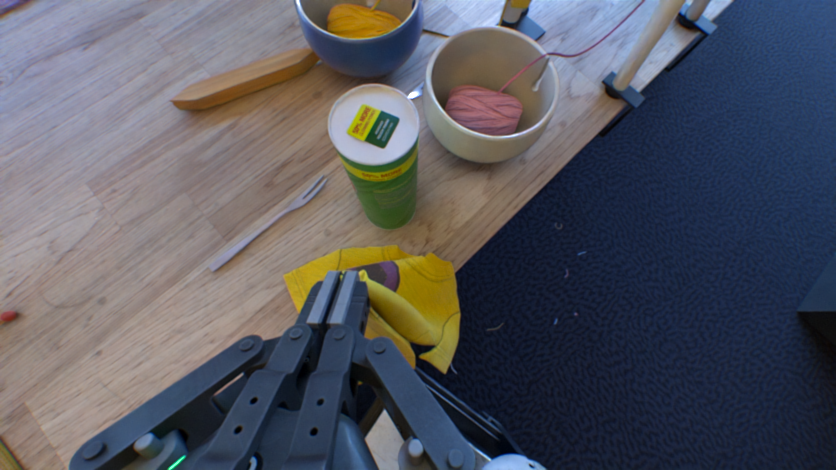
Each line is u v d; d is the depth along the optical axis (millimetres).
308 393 106
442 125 333
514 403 1035
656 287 1157
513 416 1025
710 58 1440
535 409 1033
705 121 1352
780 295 1173
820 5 1560
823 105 1405
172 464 103
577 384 1059
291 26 458
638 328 1116
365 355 129
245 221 382
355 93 231
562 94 451
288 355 123
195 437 116
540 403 1039
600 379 1067
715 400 1068
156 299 355
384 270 355
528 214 1204
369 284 195
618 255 1181
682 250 1199
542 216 1205
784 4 1549
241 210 385
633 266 1173
